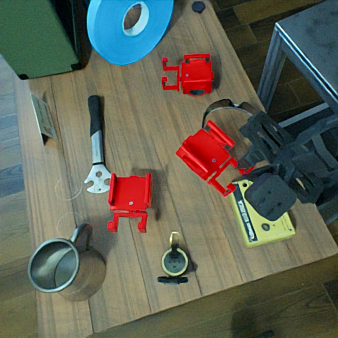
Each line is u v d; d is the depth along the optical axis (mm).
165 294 625
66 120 818
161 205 701
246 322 1266
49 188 742
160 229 679
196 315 1291
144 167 744
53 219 709
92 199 721
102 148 761
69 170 757
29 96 860
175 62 867
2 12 682
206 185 712
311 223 659
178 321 1288
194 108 800
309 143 395
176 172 731
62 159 771
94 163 742
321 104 1488
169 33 912
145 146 767
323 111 1344
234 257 643
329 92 791
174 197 707
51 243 562
